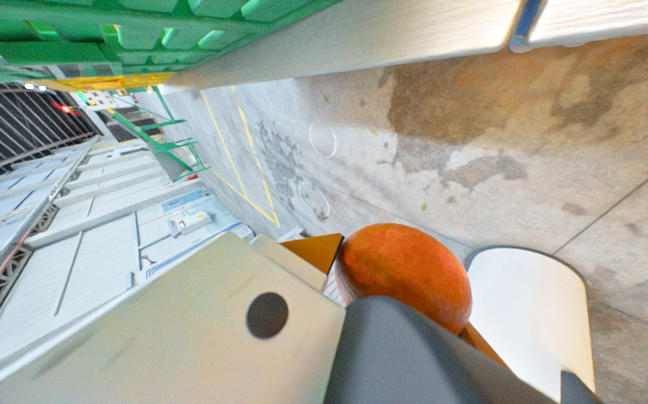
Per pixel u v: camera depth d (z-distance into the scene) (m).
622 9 0.056
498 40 0.076
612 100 0.415
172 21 0.109
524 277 0.582
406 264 0.059
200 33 0.149
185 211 7.185
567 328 0.469
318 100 1.049
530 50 0.458
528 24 0.259
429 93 0.655
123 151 16.438
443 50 0.089
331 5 0.113
